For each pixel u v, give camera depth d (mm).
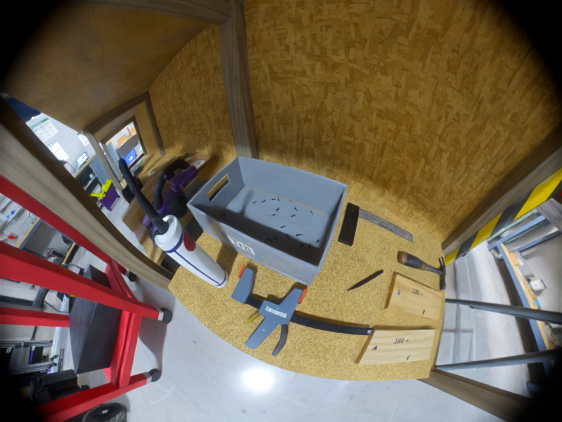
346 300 265
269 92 300
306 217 388
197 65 217
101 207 917
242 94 292
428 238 315
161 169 485
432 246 291
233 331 233
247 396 158
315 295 282
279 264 263
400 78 89
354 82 176
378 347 151
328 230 363
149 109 443
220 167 577
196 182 507
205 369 219
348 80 180
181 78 270
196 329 332
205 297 279
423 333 114
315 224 374
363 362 136
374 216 386
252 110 367
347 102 236
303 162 457
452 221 200
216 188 514
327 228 365
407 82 85
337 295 276
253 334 214
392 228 358
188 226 601
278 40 128
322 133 347
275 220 387
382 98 168
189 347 272
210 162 603
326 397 140
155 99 391
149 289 393
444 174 163
